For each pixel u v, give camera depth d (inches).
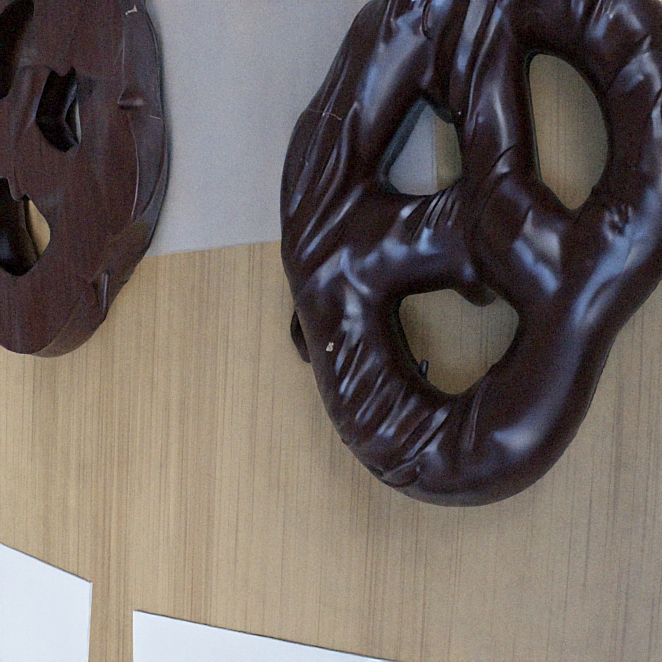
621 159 6.59
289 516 9.20
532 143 7.28
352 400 7.81
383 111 7.74
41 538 11.30
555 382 6.96
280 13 9.09
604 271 6.70
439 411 7.52
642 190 6.47
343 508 8.85
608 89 6.60
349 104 7.76
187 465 9.93
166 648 10.12
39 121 10.03
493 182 7.20
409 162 8.34
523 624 7.82
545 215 6.97
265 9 9.20
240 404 9.51
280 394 9.23
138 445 10.33
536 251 6.96
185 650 9.97
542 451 7.08
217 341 9.66
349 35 7.75
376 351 7.81
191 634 9.91
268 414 9.31
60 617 11.09
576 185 7.43
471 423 7.26
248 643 9.48
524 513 7.80
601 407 7.38
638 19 6.43
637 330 7.17
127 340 10.38
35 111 9.98
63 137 10.02
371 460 7.86
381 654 8.64
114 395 10.52
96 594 10.77
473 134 7.31
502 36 7.12
